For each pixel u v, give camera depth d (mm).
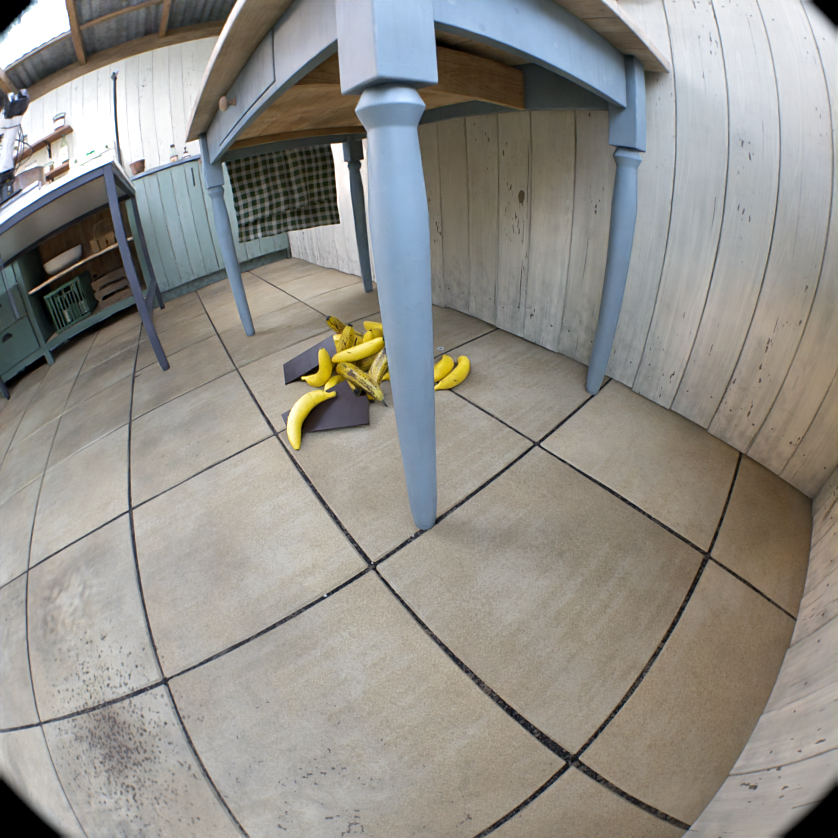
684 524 482
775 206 328
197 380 973
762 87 198
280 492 613
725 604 346
